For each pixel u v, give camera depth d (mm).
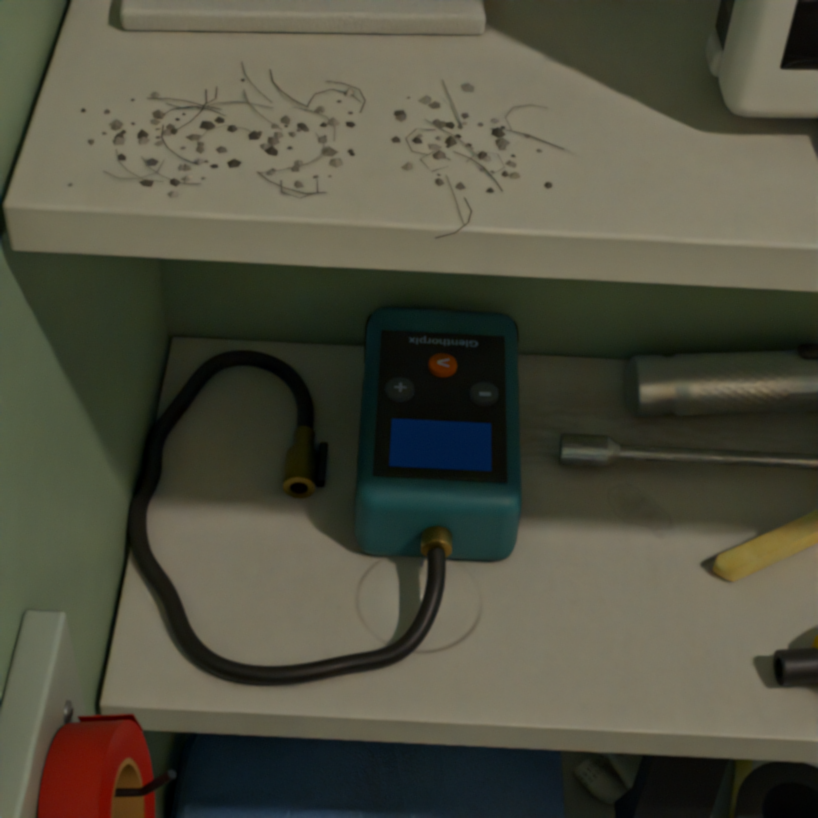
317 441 721
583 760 904
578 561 678
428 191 440
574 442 707
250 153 449
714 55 466
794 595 670
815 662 626
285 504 693
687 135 464
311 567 669
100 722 490
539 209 436
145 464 699
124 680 625
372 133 458
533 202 439
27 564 494
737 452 708
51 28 490
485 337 709
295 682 623
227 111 463
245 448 716
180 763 865
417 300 747
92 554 603
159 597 651
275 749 836
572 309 749
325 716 618
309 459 695
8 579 470
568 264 438
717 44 467
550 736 624
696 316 750
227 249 438
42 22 478
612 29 503
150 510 688
